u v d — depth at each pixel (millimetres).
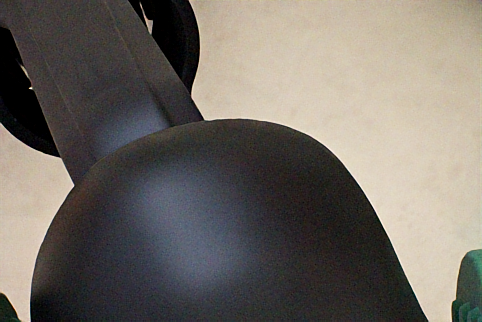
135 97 136
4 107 187
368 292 83
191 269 83
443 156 285
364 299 82
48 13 159
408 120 278
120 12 158
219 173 87
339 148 276
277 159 89
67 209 90
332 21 262
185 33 190
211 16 253
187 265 83
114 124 135
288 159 89
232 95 263
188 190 86
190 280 83
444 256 298
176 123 135
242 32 257
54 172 258
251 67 261
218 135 89
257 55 260
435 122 281
